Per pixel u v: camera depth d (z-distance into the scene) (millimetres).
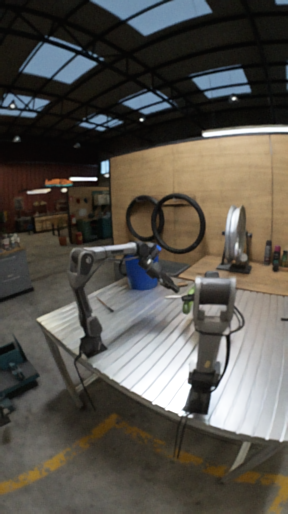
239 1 1840
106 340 787
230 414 395
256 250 1799
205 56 4673
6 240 2775
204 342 368
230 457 627
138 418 1038
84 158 14754
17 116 7368
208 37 3629
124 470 586
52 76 4986
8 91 4847
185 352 706
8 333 1852
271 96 5102
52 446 666
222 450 699
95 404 1139
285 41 2801
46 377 1336
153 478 532
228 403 438
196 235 2154
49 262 4832
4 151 9270
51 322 888
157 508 290
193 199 1926
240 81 6075
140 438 859
